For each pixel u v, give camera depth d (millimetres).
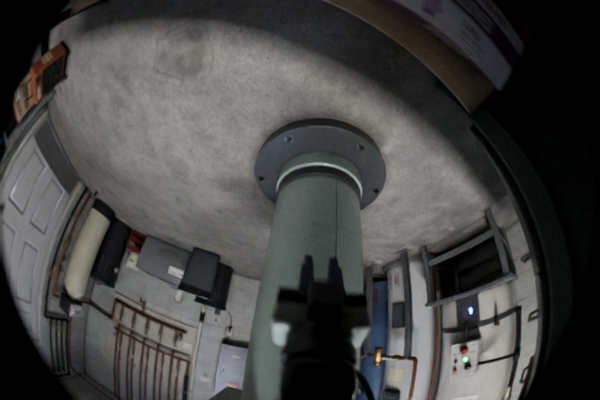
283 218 473
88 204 1234
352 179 545
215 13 272
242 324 2082
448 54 173
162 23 260
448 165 557
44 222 494
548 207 77
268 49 363
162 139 624
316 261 371
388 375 860
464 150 486
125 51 294
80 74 274
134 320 1402
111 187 1026
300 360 105
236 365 1625
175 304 1852
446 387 407
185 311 1864
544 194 87
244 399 224
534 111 103
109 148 672
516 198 158
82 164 818
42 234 452
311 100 473
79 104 400
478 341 406
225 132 588
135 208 1246
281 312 154
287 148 564
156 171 799
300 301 170
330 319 145
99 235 1228
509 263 713
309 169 527
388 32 181
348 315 152
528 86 100
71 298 671
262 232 1175
